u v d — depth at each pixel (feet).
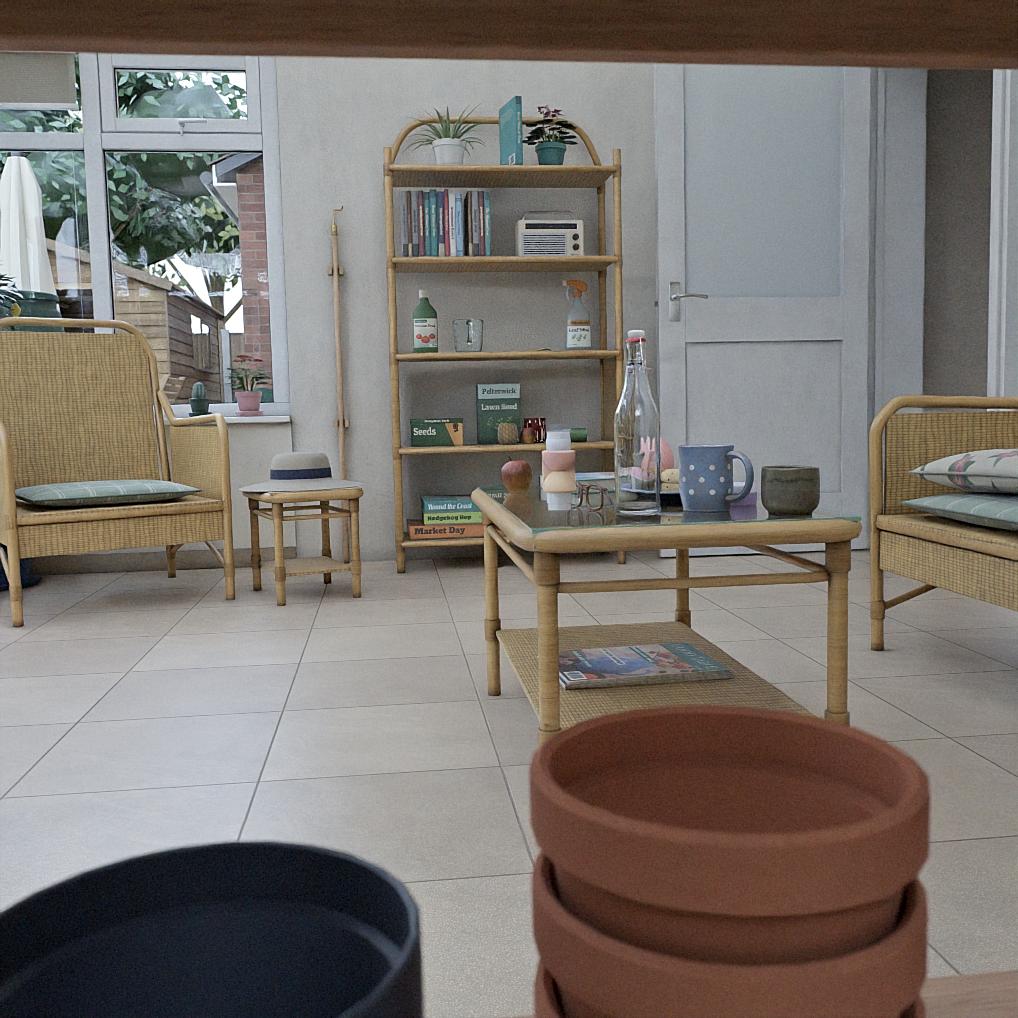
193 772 5.595
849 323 13.171
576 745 1.176
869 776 1.122
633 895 0.903
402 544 12.408
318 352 13.249
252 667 7.923
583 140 13.217
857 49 1.449
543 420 12.963
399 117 13.116
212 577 12.476
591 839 0.930
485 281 13.428
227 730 6.335
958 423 7.936
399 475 12.359
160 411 12.338
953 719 6.222
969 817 4.749
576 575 11.994
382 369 13.366
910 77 13.138
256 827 4.823
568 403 13.700
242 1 1.345
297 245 13.101
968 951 3.591
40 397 11.609
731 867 0.868
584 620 9.410
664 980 0.897
